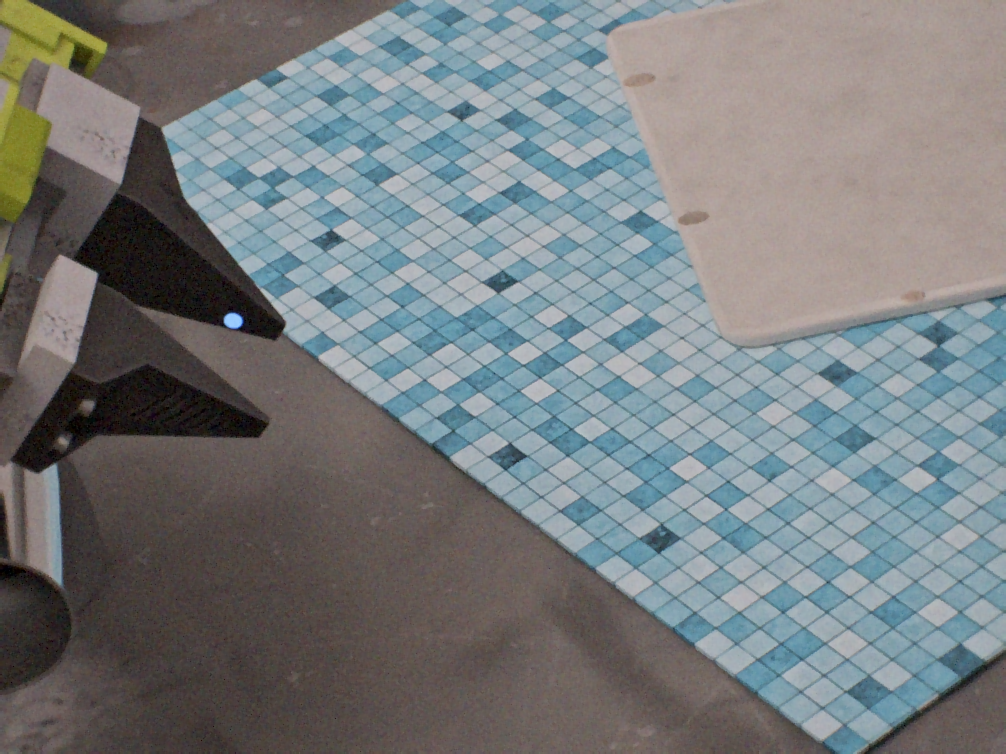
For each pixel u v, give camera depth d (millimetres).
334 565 921
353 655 889
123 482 964
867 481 917
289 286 1030
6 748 876
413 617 899
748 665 862
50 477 833
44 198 792
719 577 892
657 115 1075
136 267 804
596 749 848
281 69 1138
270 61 1149
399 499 942
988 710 842
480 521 929
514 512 930
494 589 904
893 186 1024
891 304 975
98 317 748
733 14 1120
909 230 1004
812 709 846
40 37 831
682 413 953
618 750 847
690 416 951
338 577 917
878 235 1004
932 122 1051
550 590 901
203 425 775
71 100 801
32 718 885
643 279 1010
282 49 1155
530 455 946
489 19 1148
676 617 881
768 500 916
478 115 1098
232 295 809
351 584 914
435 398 974
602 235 1032
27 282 755
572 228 1037
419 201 1060
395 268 1031
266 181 1081
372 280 1027
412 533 928
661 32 1117
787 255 1001
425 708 869
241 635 902
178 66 1155
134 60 1162
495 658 881
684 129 1066
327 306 1019
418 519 933
